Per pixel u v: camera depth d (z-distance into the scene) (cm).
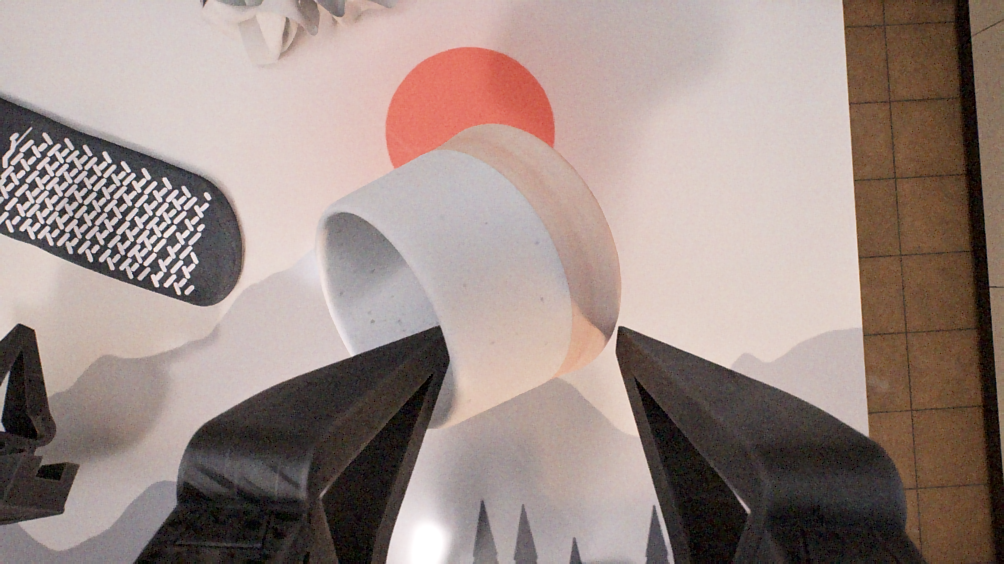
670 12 38.7
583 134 38.5
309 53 38.3
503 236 11.7
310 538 7.1
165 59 38.1
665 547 38.1
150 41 38.1
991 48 109.6
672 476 10.5
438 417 13.5
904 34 124.4
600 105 38.5
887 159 123.8
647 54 38.6
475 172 12.5
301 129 38.2
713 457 8.2
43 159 36.6
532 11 38.6
